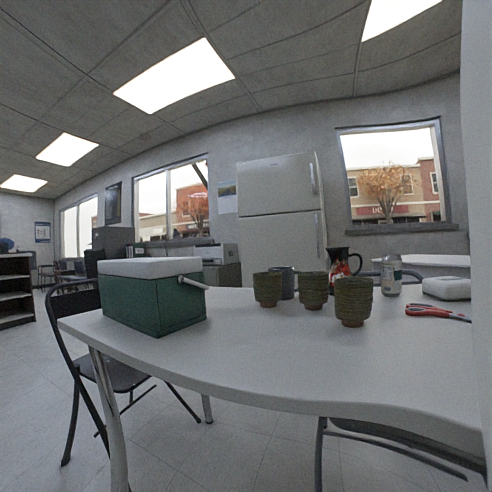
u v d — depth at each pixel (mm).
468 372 188
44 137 2315
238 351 332
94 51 1344
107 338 363
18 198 4315
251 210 1876
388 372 210
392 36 1344
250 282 1893
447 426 142
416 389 173
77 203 4544
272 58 1587
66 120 2071
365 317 359
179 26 1230
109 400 463
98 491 597
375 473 600
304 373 249
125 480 473
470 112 117
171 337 393
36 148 2535
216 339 384
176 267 437
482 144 110
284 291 642
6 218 4105
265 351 326
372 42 1379
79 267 4042
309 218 1682
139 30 1228
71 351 1558
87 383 1142
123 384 596
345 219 2222
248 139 2648
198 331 427
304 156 1679
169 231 3285
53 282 5079
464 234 1677
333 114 2203
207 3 1111
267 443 752
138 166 3473
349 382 210
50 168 3242
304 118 2348
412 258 1318
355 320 360
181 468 647
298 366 269
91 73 1514
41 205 4821
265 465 649
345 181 2244
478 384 122
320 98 2195
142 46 1348
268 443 752
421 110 1789
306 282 508
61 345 632
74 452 714
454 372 189
